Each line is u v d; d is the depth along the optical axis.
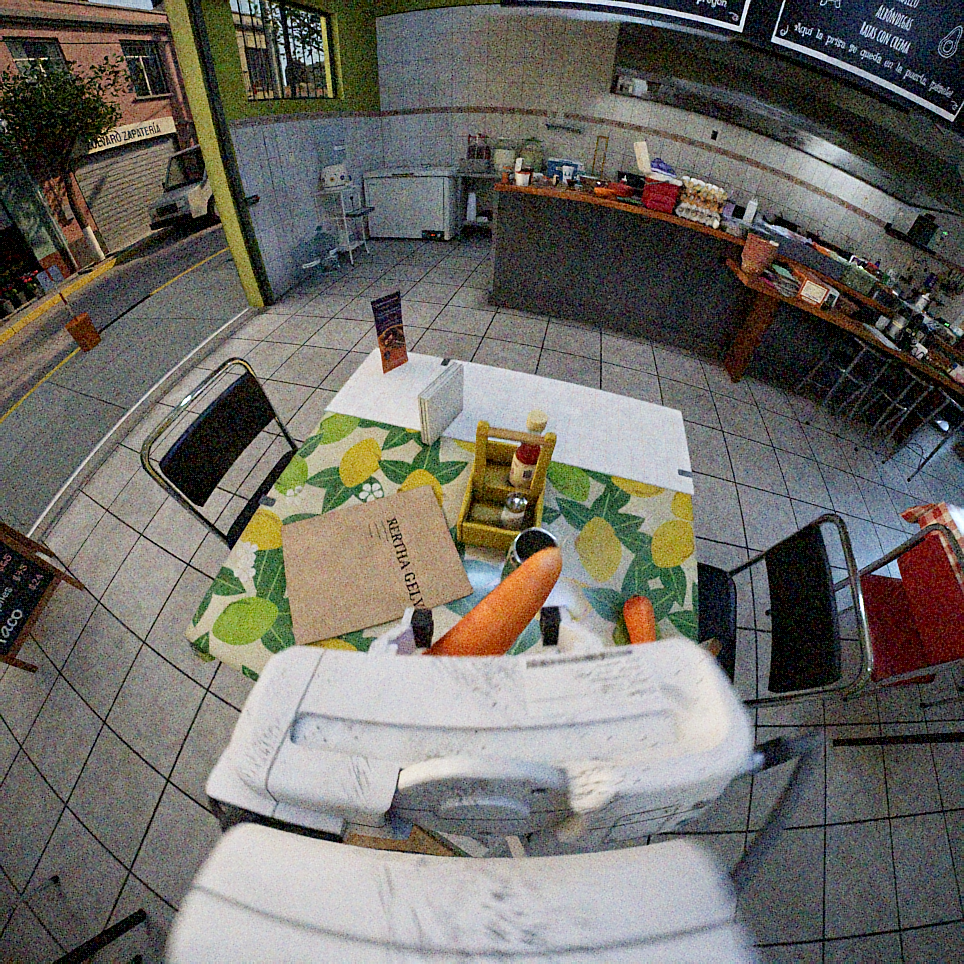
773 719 0.858
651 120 2.423
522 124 2.865
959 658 0.342
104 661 0.913
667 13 0.991
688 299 2.072
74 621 0.983
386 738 0.102
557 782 0.078
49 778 0.560
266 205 2.263
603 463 0.675
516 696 0.117
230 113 1.513
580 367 2.125
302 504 0.604
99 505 1.385
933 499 1.472
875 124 1.291
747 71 1.522
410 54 2.391
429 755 0.096
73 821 0.499
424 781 0.079
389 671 0.133
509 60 2.305
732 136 2.213
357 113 2.685
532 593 0.179
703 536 1.384
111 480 1.495
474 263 3.236
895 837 0.439
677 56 1.629
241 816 0.070
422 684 0.126
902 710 0.729
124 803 0.601
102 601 1.071
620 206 1.748
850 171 1.830
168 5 0.780
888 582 0.729
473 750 0.097
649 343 2.378
